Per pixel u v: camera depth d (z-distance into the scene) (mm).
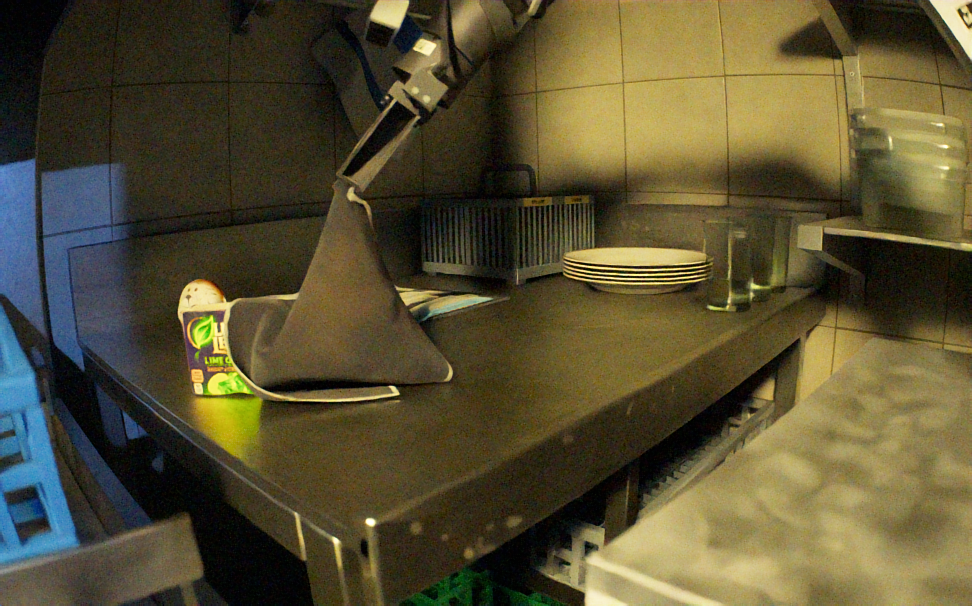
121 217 797
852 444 300
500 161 1336
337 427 440
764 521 239
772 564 207
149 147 813
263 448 402
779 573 201
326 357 469
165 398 500
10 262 617
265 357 448
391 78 996
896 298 841
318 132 1028
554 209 1061
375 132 493
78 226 747
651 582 208
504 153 1325
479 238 1051
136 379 553
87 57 704
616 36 1096
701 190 1047
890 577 180
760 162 965
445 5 455
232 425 442
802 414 350
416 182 1201
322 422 450
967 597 148
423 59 467
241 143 926
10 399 208
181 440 461
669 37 1026
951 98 699
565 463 404
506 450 367
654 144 1091
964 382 368
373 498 336
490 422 445
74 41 679
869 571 188
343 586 322
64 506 230
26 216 628
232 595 984
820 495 253
